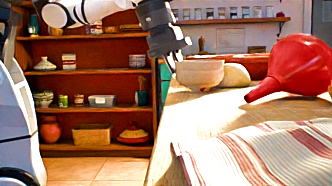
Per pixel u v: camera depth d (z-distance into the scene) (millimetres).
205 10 2958
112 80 3089
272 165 275
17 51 2810
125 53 3045
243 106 683
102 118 3147
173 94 887
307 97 777
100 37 2755
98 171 2567
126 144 2935
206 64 871
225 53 3002
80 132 2895
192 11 2965
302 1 2898
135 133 2906
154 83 2759
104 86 3101
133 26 2742
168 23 919
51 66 2890
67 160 2843
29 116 844
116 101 3115
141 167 2628
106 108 2844
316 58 699
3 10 702
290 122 422
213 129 499
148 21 906
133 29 2753
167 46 914
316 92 743
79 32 3042
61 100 2917
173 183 304
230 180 254
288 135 309
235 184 247
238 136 344
